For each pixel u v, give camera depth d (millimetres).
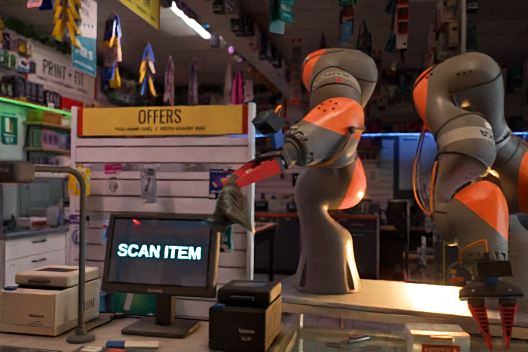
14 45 4770
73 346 1285
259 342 1240
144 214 1451
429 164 7435
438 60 3910
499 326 1397
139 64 6787
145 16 2915
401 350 4123
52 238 4620
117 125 3125
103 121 3146
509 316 1072
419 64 6610
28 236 4274
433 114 1330
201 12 3973
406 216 7506
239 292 1311
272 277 5816
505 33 5226
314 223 1727
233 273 2938
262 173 1089
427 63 4744
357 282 1734
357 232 7187
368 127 7643
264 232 5454
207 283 1367
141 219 1448
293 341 1319
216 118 2988
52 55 5521
